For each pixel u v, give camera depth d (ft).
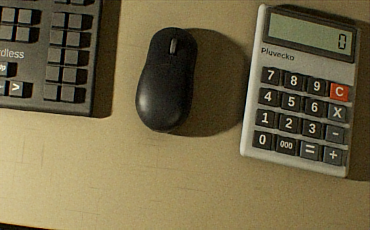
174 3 3.165
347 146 3.015
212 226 2.933
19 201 2.888
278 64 3.079
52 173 2.929
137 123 3.014
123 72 3.064
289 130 2.991
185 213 2.937
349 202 3.009
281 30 3.100
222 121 3.049
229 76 3.102
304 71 3.082
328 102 3.056
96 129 2.992
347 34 3.125
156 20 3.137
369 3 3.253
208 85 3.083
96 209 2.909
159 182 2.960
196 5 3.172
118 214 2.912
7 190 2.895
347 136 3.025
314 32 3.112
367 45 3.199
